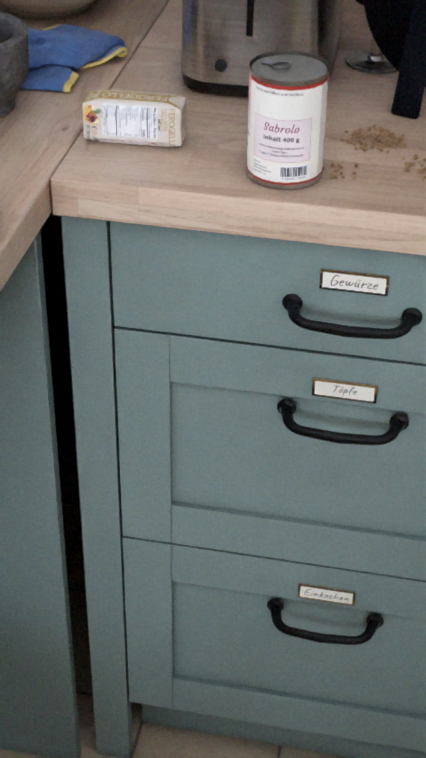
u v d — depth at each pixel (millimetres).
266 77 1170
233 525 1479
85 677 1891
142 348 1358
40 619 1610
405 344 1288
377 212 1186
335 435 1318
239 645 1606
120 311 1335
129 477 1468
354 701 1623
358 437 1316
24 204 1191
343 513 1445
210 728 1800
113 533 1525
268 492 1449
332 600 1514
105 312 1340
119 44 1499
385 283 1250
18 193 1209
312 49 1356
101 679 1685
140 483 1470
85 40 1451
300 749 1789
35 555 1545
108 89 1413
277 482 1438
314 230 1209
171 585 1558
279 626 1508
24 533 1527
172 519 1493
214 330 1325
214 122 1342
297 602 1541
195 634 1610
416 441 1366
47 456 1447
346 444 1387
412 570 1463
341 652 1576
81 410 1424
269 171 1213
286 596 1528
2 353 1374
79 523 2163
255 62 1197
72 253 1306
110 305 1335
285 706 1643
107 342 1362
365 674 1590
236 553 1506
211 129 1328
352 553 1467
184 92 1404
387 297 1261
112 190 1228
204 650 1624
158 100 1271
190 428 1418
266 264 1267
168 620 1593
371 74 1451
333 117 1355
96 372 1389
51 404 1413
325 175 1246
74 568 2075
